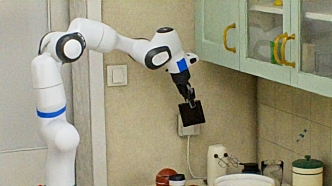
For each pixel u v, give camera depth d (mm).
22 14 3910
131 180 3881
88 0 3682
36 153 4009
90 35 3410
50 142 3364
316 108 3512
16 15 3902
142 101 3843
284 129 3777
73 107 4004
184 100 3908
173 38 3589
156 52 3559
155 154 3900
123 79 3790
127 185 3878
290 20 3015
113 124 3815
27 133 3998
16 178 3995
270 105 3881
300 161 3435
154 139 3888
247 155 4051
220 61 3580
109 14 3736
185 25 3857
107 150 3823
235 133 4015
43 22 3946
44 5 3937
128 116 3832
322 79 2845
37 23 3938
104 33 3437
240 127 4018
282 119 3787
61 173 3415
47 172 3434
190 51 3883
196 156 3967
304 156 3633
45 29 3954
